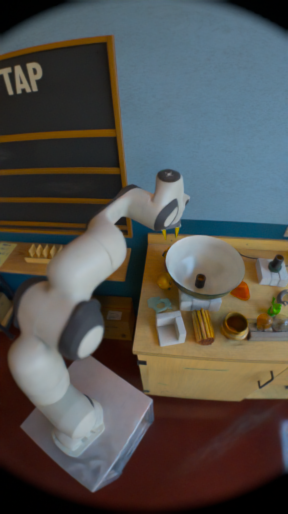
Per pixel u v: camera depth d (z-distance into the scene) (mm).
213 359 854
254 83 705
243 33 601
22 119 861
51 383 453
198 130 847
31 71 729
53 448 763
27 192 1124
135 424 827
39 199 1131
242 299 1005
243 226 1149
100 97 785
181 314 972
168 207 637
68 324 404
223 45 638
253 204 1051
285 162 888
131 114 832
